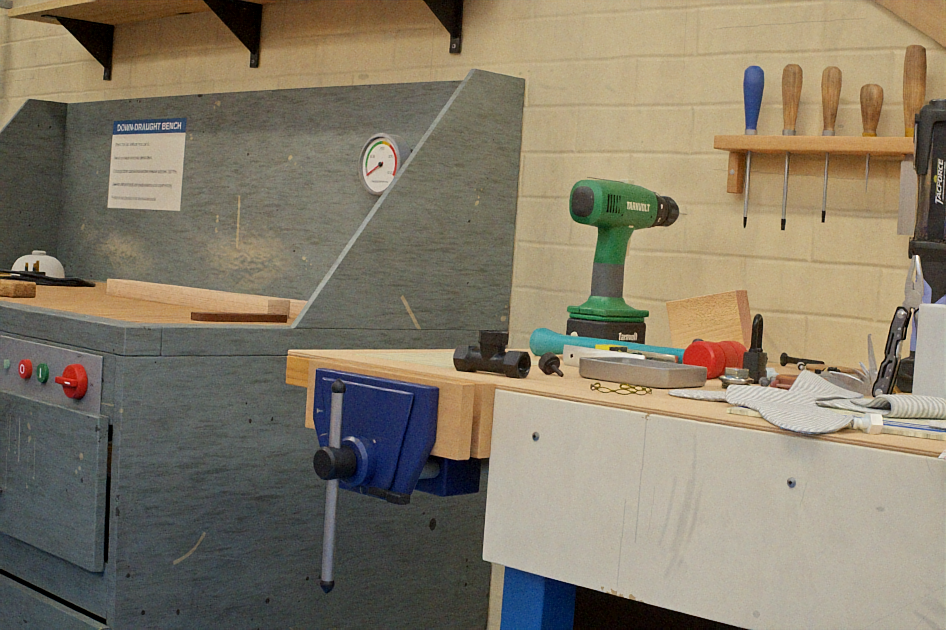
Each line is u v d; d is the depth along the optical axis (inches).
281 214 109.12
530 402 54.53
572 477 53.05
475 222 90.48
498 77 90.92
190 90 119.23
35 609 77.07
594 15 89.12
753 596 47.46
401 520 87.83
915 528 43.36
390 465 55.83
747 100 79.05
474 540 92.91
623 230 76.17
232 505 78.04
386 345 85.69
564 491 53.30
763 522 47.27
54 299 92.35
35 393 78.21
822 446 45.78
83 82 131.66
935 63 72.97
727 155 82.18
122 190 124.90
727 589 48.20
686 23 84.23
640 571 50.79
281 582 81.07
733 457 48.17
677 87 84.67
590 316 75.35
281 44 110.77
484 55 95.64
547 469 53.89
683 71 84.37
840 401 53.98
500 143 91.58
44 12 121.36
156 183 121.12
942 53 72.68
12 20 142.33
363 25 104.13
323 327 81.91
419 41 100.00
